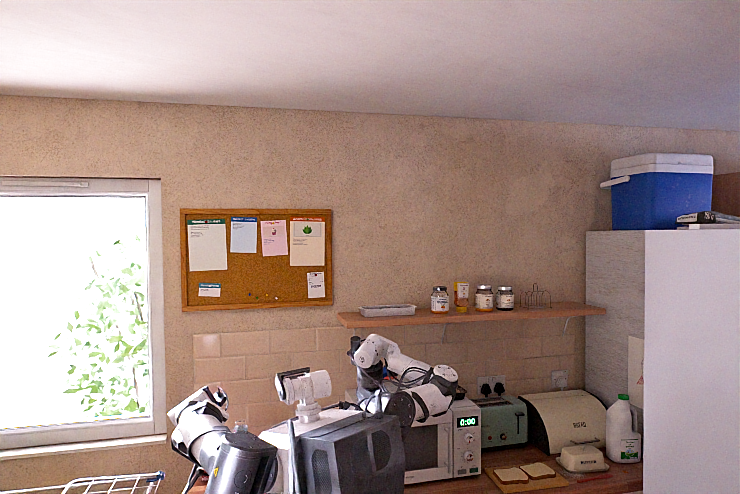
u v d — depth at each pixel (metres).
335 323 2.155
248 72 1.608
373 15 1.195
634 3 1.145
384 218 2.193
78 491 1.933
